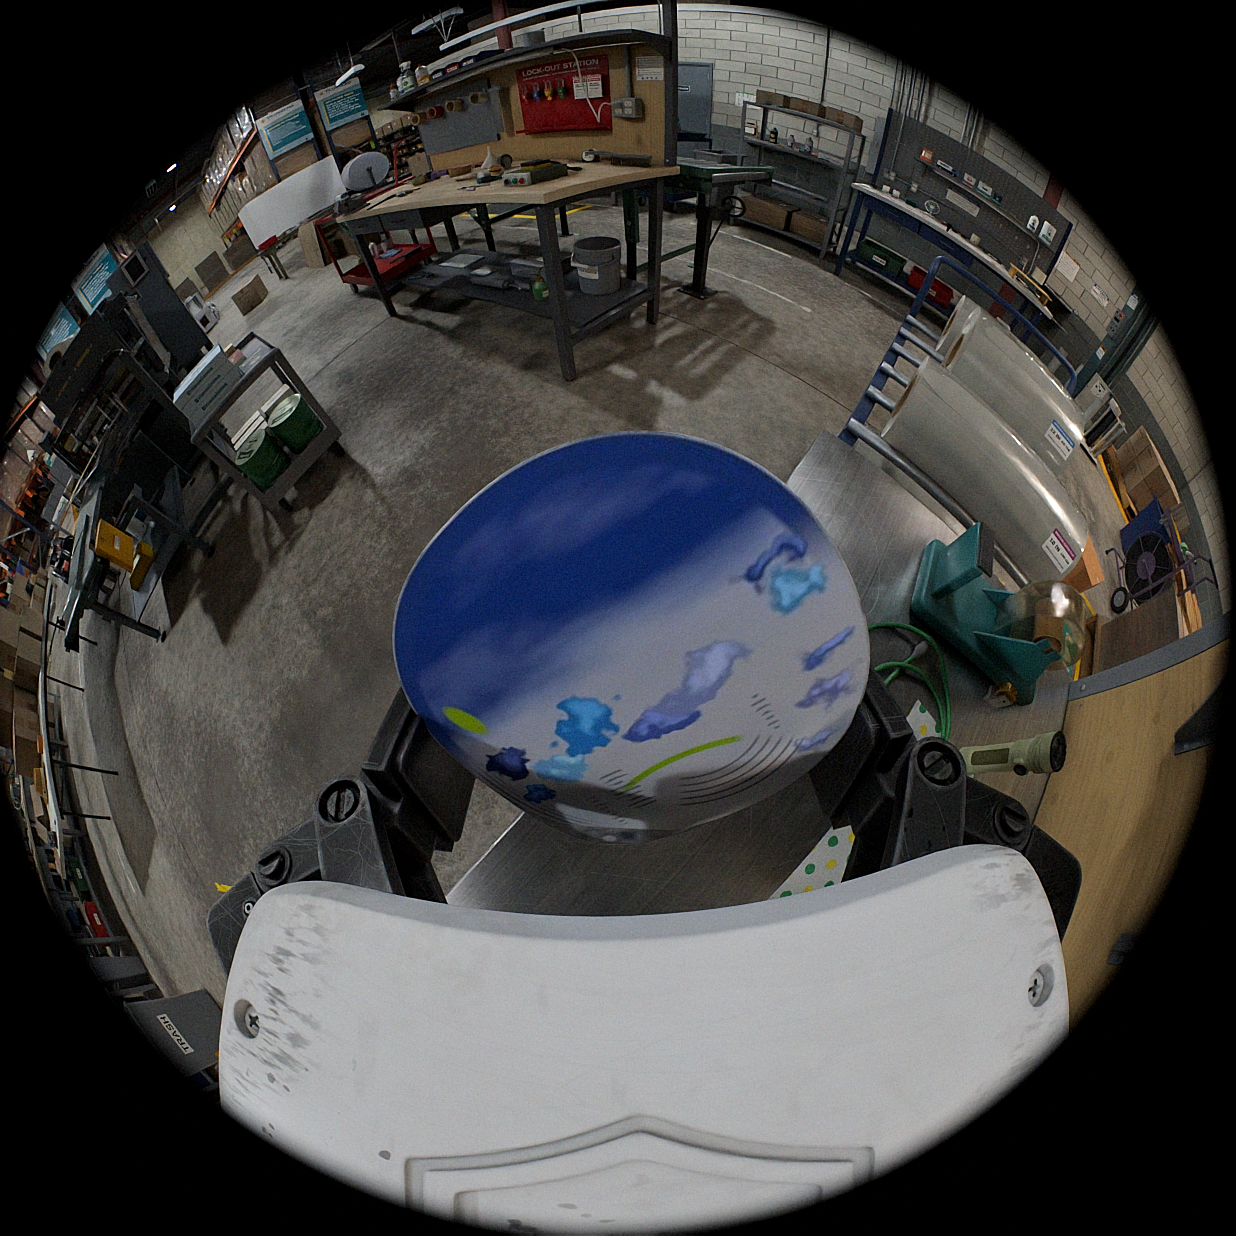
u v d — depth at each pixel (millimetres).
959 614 320
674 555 51
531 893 290
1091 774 186
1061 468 367
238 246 4557
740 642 57
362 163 2155
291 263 3423
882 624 343
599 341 1687
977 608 321
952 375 384
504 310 1847
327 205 2762
